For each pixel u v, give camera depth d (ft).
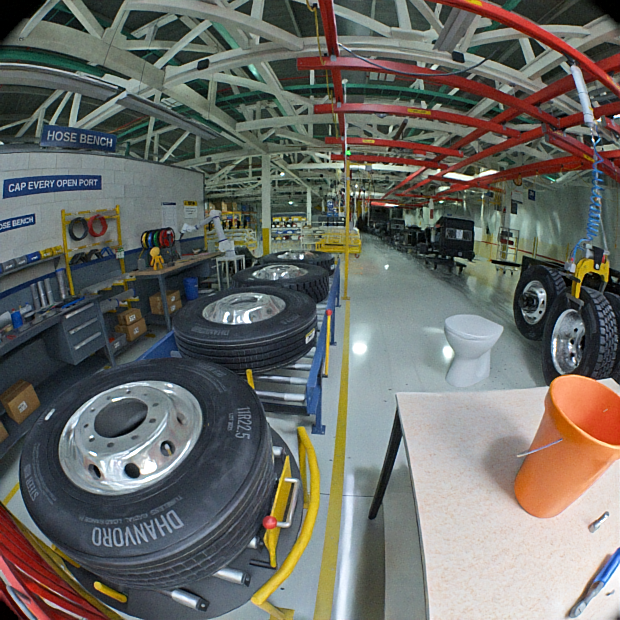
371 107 11.519
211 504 1.617
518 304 9.566
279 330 4.841
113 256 9.114
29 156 3.498
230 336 4.567
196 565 1.316
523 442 1.869
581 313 4.732
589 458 0.785
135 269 10.448
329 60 6.972
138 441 1.972
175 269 11.032
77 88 3.349
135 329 9.596
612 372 4.281
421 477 1.744
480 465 1.748
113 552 0.960
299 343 5.218
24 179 3.675
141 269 10.126
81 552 0.814
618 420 0.911
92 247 7.800
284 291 6.874
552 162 13.525
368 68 7.110
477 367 7.589
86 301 5.833
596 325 3.997
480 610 0.612
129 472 2.737
